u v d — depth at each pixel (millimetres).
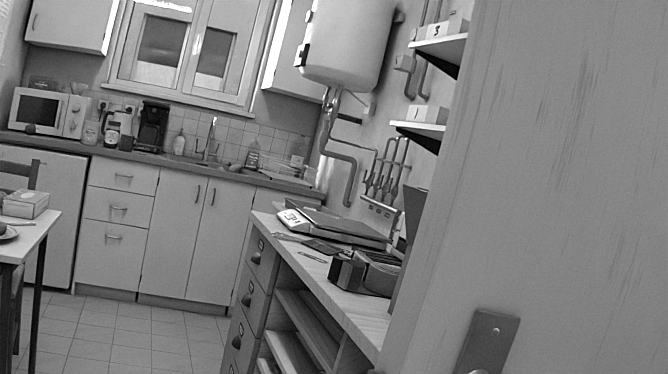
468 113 320
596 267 364
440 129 1571
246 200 3149
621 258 366
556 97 315
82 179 2903
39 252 1846
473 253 340
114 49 3258
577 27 300
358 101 2972
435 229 344
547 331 373
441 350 360
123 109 3351
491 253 343
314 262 1358
